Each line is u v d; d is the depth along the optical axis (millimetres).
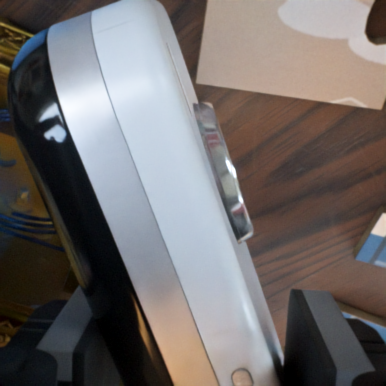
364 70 227
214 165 94
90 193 79
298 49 224
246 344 86
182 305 84
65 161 78
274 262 294
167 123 76
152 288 83
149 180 79
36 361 76
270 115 248
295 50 224
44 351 79
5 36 222
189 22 227
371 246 277
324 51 224
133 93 75
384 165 258
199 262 82
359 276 296
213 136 95
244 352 86
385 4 218
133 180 78
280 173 264
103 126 76
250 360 87
